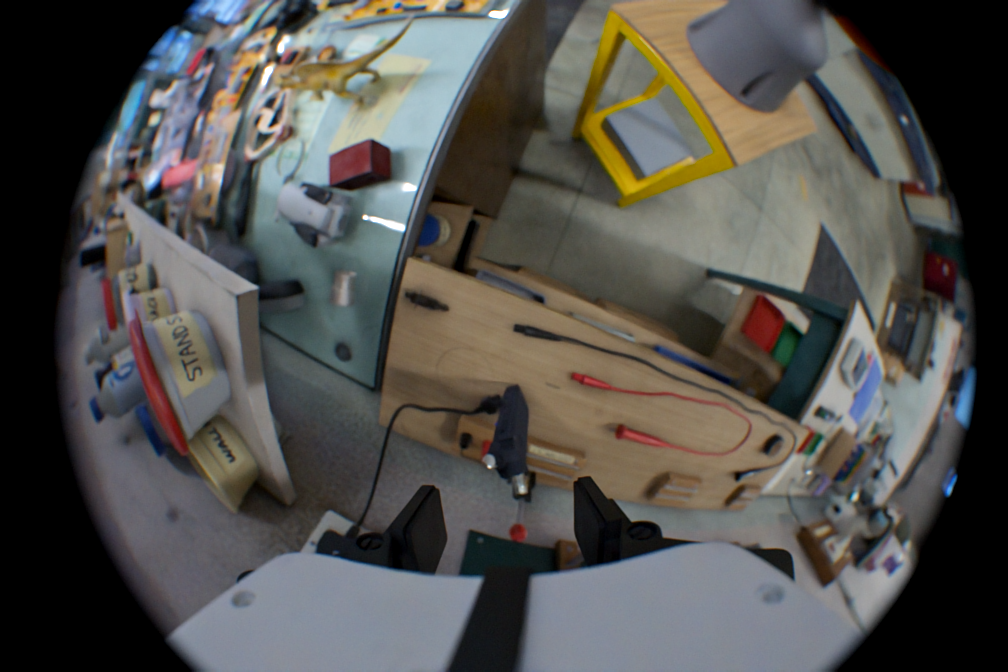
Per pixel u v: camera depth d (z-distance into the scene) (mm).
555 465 344
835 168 592
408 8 171
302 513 190
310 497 213
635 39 235
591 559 69
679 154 668
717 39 142
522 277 632
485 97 361
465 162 450
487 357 313
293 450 252
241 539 116
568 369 310
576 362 306
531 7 243
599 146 779
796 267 921
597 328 298
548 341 300
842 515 360
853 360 274
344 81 189
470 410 342
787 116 202
